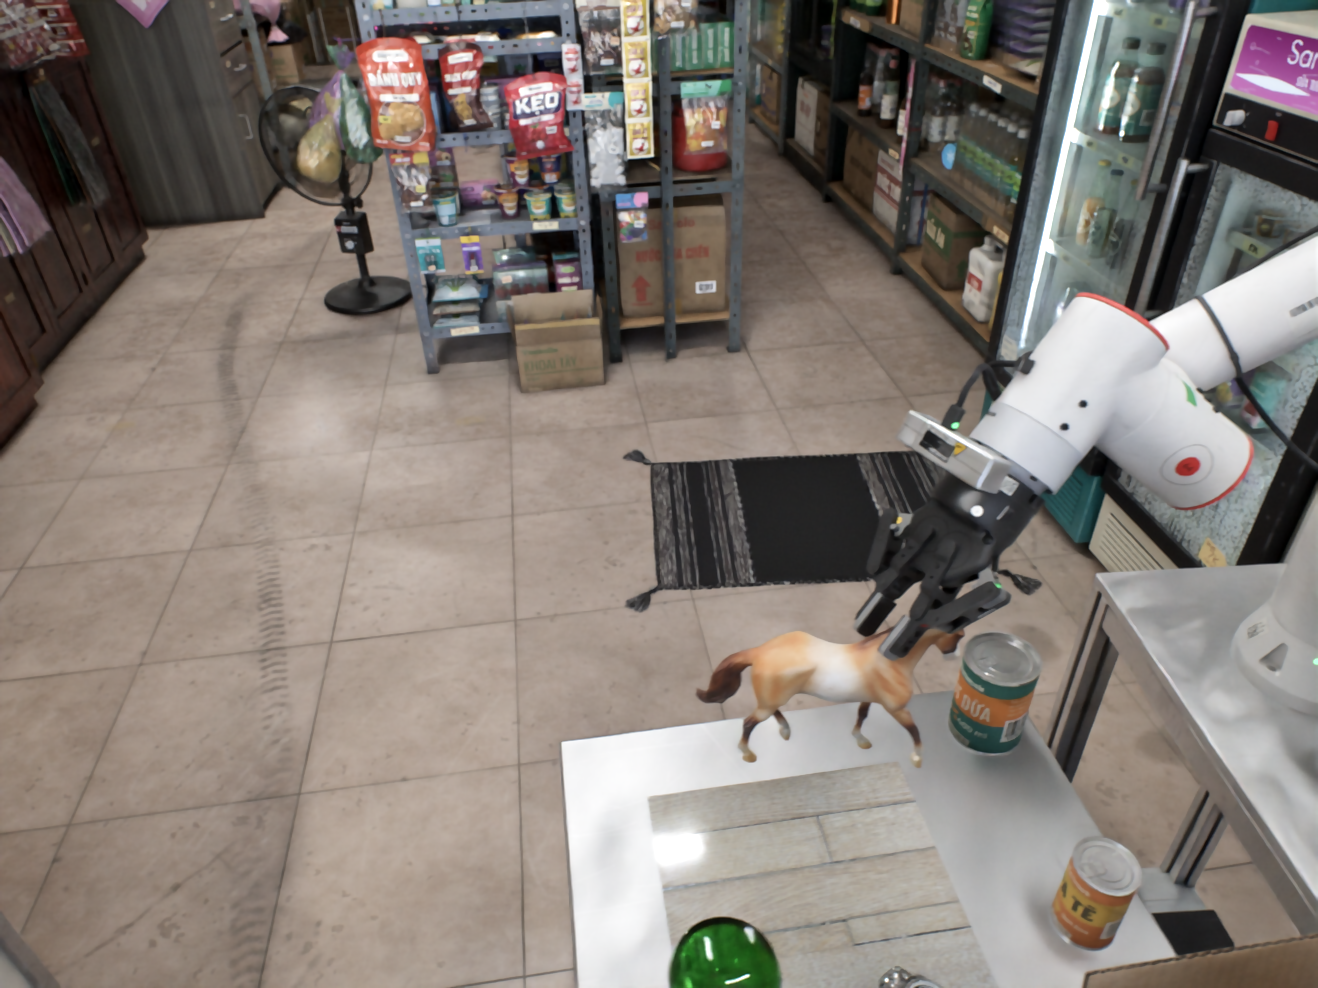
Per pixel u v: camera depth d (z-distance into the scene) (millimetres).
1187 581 1129
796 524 2564
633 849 892
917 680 2077
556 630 2249
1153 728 1944
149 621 2323
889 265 4121
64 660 2218
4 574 2499
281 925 1645
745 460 2840
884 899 838
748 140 5962
